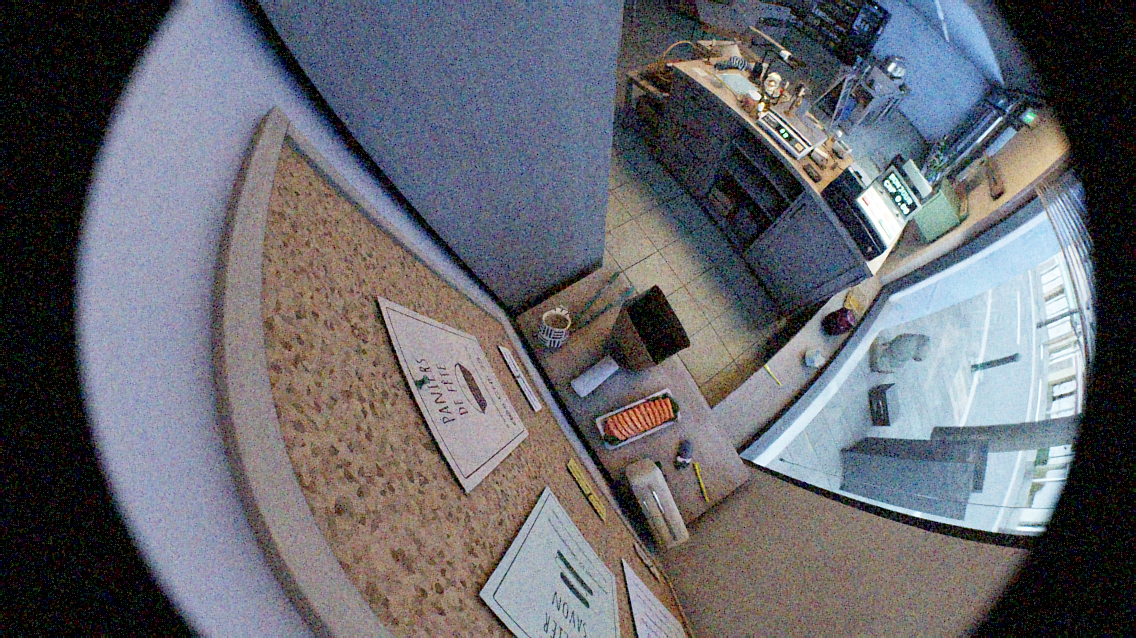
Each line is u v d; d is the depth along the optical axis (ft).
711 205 6.416
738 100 3.996
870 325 4.145
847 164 3.646
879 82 5.211
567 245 2.566
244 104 0.226
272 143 0.290
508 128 1.175
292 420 0.219
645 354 1.926
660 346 2.609
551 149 1.449
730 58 4.265
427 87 0.778
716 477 2.536
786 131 3.510
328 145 0.647
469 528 0.422
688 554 2.037
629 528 1.700
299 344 0.291
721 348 5.817
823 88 9.064
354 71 0.545
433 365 0.710
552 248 2.463
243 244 0.206
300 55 0.359
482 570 0.357
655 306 2.239
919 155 8.289
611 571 0.862
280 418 0.201
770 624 0.784
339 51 0.448
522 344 3.013
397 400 0.481
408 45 0.589
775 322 5.927
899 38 5.536
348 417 0.326
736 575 1.420
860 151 7.745
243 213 0.211
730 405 4.111
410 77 0.701
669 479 2.561
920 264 3.344
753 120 3.839
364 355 0.450
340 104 0.607
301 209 0.393
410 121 0.859
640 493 2.102
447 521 0.384
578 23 0.818
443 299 1.131
